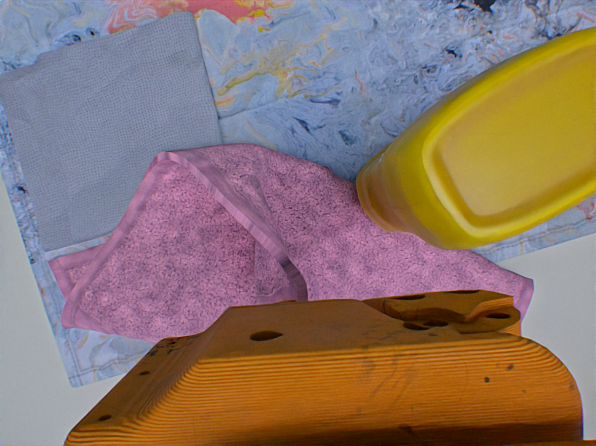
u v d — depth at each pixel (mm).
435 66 238
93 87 240
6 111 244
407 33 238
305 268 200
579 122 97
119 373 250
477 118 97
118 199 237
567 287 242
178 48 234
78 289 221
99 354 250
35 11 243
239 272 193
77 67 240
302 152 243
